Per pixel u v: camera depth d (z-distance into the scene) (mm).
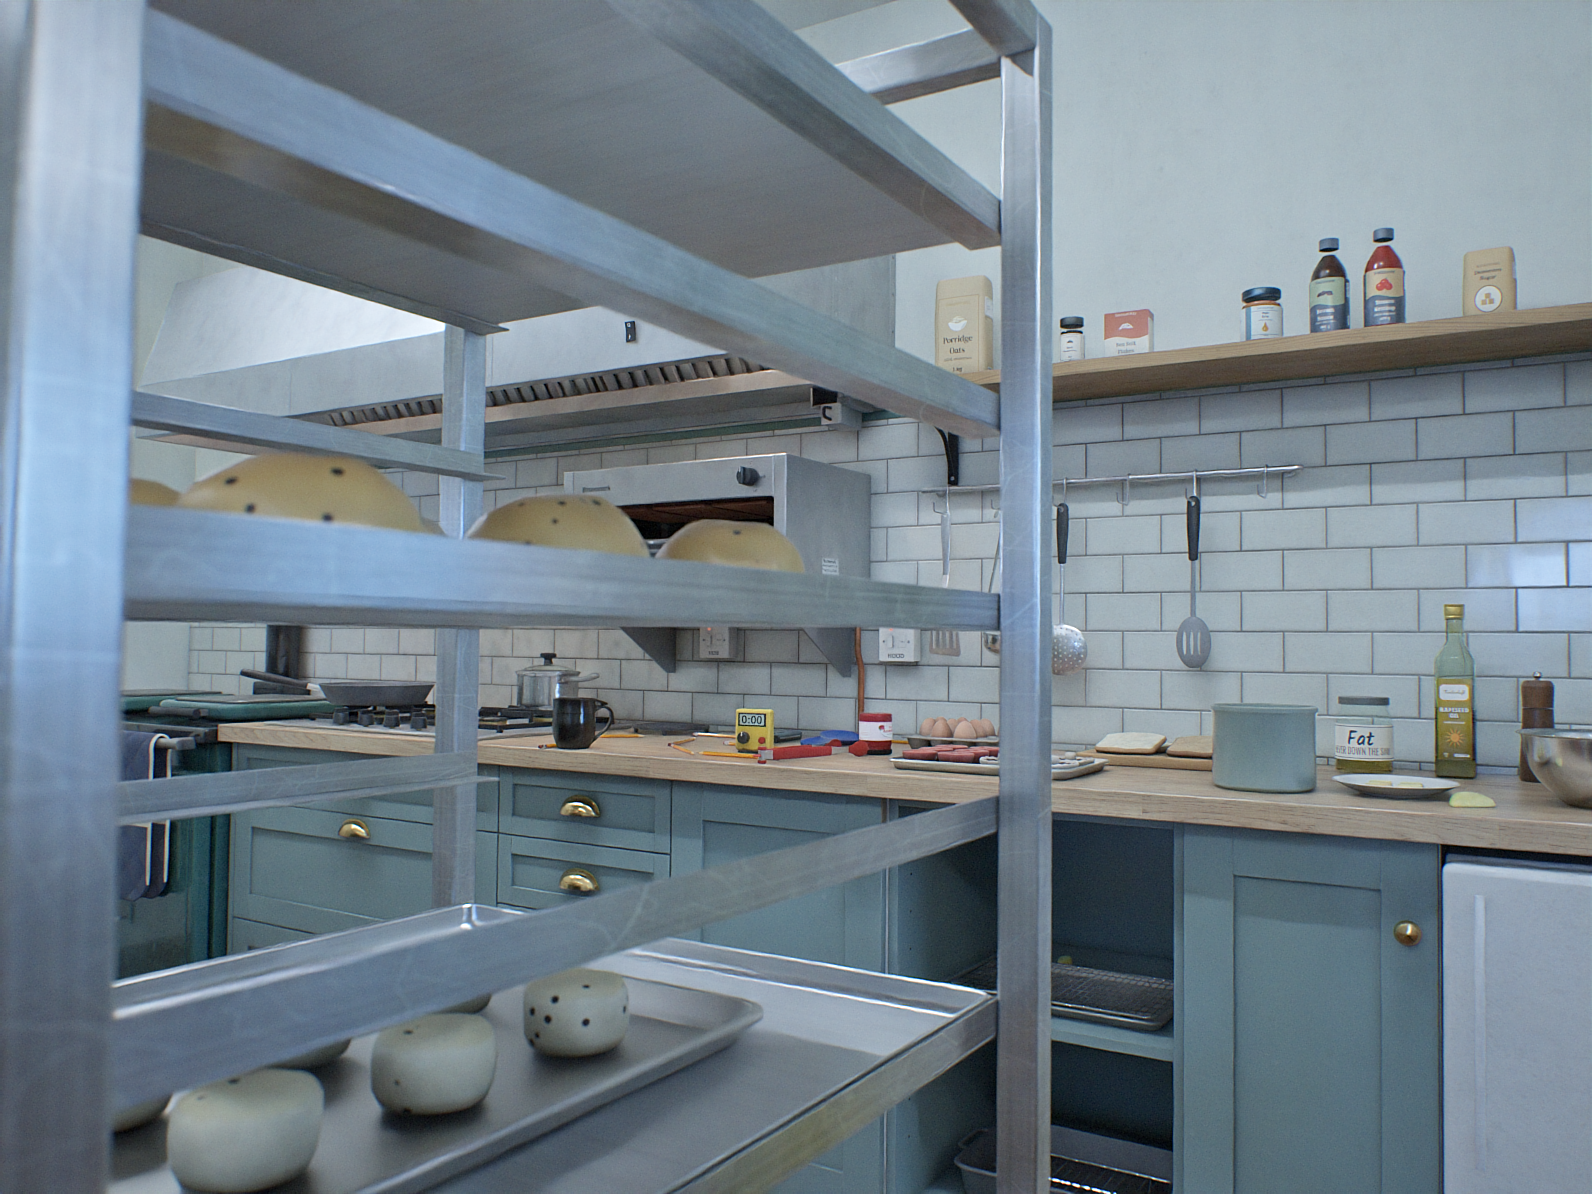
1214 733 1879
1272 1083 1738
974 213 700
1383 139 2253
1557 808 1657
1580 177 2086
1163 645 2421
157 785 748
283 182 341
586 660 3208
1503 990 1546
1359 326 2263
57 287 245
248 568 308
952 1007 736
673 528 3042
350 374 2847
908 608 622
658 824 2324
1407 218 2227
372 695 2961
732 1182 484
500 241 390
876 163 624
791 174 646
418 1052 552
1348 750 2086
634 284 440
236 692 3996
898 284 2777
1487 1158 1546
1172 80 2465
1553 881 1523
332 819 2822
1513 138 2142
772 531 642
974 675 2630
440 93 553
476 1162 510
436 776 935
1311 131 2321
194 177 656
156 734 2996
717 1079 620
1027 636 711
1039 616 710
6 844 236
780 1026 708
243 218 720
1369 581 2229
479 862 2568
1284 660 2300
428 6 477
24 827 239
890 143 612
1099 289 2528
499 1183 498
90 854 249
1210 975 1782
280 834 2933
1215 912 1782
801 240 752
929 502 2704
